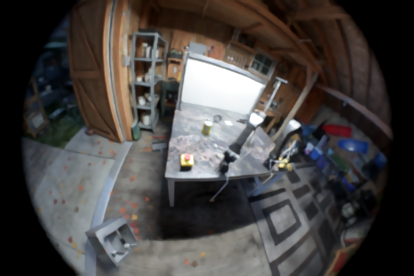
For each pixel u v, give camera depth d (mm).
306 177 1942
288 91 2488
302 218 1085
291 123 557
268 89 2284
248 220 1029
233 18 1058
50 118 890
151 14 998
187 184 1240
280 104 2768
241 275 524
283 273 481
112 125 1156
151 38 1004
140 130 1735
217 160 705
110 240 431
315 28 649
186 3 852
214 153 751
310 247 682
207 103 1436
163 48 1512
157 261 523
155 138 1697
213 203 1128
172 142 720
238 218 1034
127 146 1376
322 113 3021
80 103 967
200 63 1069
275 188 1506
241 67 1880
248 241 825
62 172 629
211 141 851
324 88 1776
